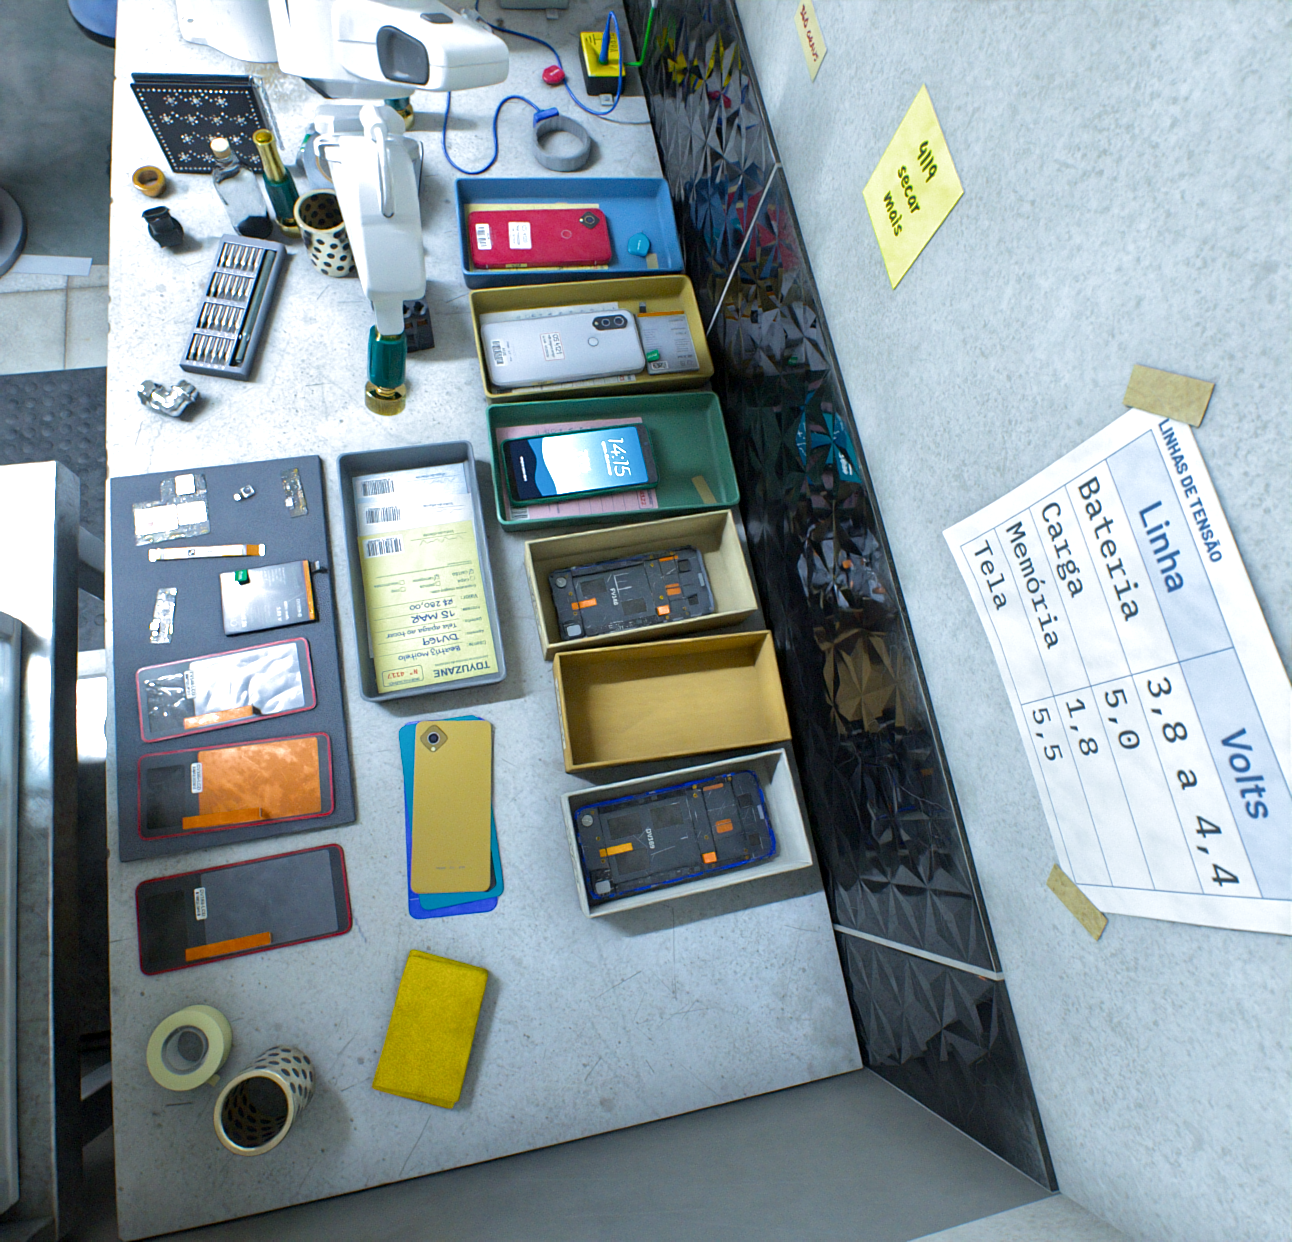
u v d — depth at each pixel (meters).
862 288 0.490
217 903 0.586
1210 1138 0.309
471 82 0.392
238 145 0.735
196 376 0.702
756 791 0.664
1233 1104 0.297
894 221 0.445
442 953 0.602
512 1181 0.533
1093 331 0.318
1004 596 0.393
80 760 1.178
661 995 0.616
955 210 0.392
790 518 0.636
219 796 0.600
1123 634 0.323
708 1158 0.519
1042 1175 0.412
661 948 0.626
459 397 0.733
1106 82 0.294
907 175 0.426
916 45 0.403
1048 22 0.317
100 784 1.173
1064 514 0.347
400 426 0.717
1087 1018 0.373
